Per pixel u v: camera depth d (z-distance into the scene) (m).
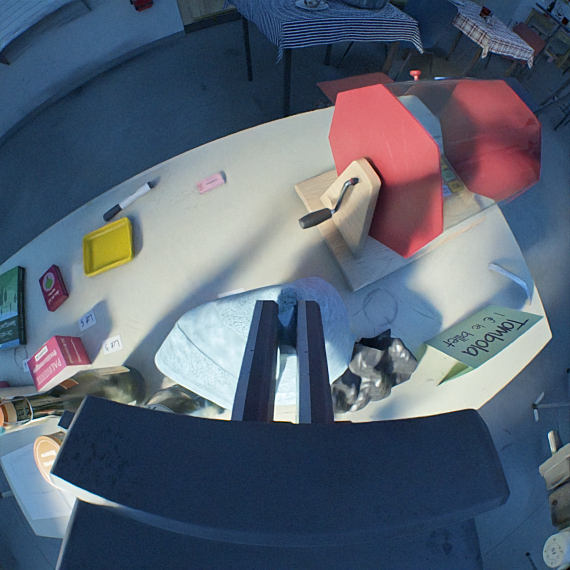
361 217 0.381
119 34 1.408
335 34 0.807
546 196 1.422
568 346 1.167
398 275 0.497
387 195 0.335
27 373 0.439
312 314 0.098
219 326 0.145
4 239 1.305
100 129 1.486
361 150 0.338
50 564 0.748
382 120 0.263
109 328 0.469
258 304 0.104
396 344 0.396
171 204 0.526
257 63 1.614
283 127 0.572
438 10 0.933
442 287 0.493
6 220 1.340
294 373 0.273
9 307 0.446
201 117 1.476
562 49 2.264
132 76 1.625
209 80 1.568
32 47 0.983
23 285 0.482
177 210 0.523
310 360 0.077
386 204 0.348
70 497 0.374
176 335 0.170
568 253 1.319
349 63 1.633
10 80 1.086
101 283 0.489
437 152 0.214
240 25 1.787
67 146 1.466
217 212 0.521
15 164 1.464
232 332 0.137
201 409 0.328
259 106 1.495
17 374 0.436
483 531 0.909
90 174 1.395
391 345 0.399
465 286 0.493
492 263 0.498
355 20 0.751
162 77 1.598
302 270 0.497
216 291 0.488
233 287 0.489
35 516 0.341
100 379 0.323
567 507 0.167
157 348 0.463
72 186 1.380
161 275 0.493
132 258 0.491
